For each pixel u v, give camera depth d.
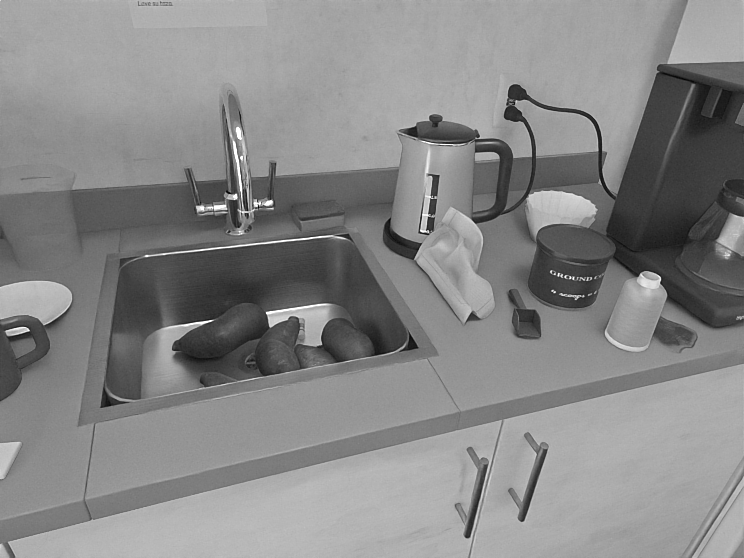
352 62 1.011
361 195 1.144
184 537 0.653
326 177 1.096
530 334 0.785
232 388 0.671
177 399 0.651
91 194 0.967
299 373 0.699
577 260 0.803
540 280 0.861
